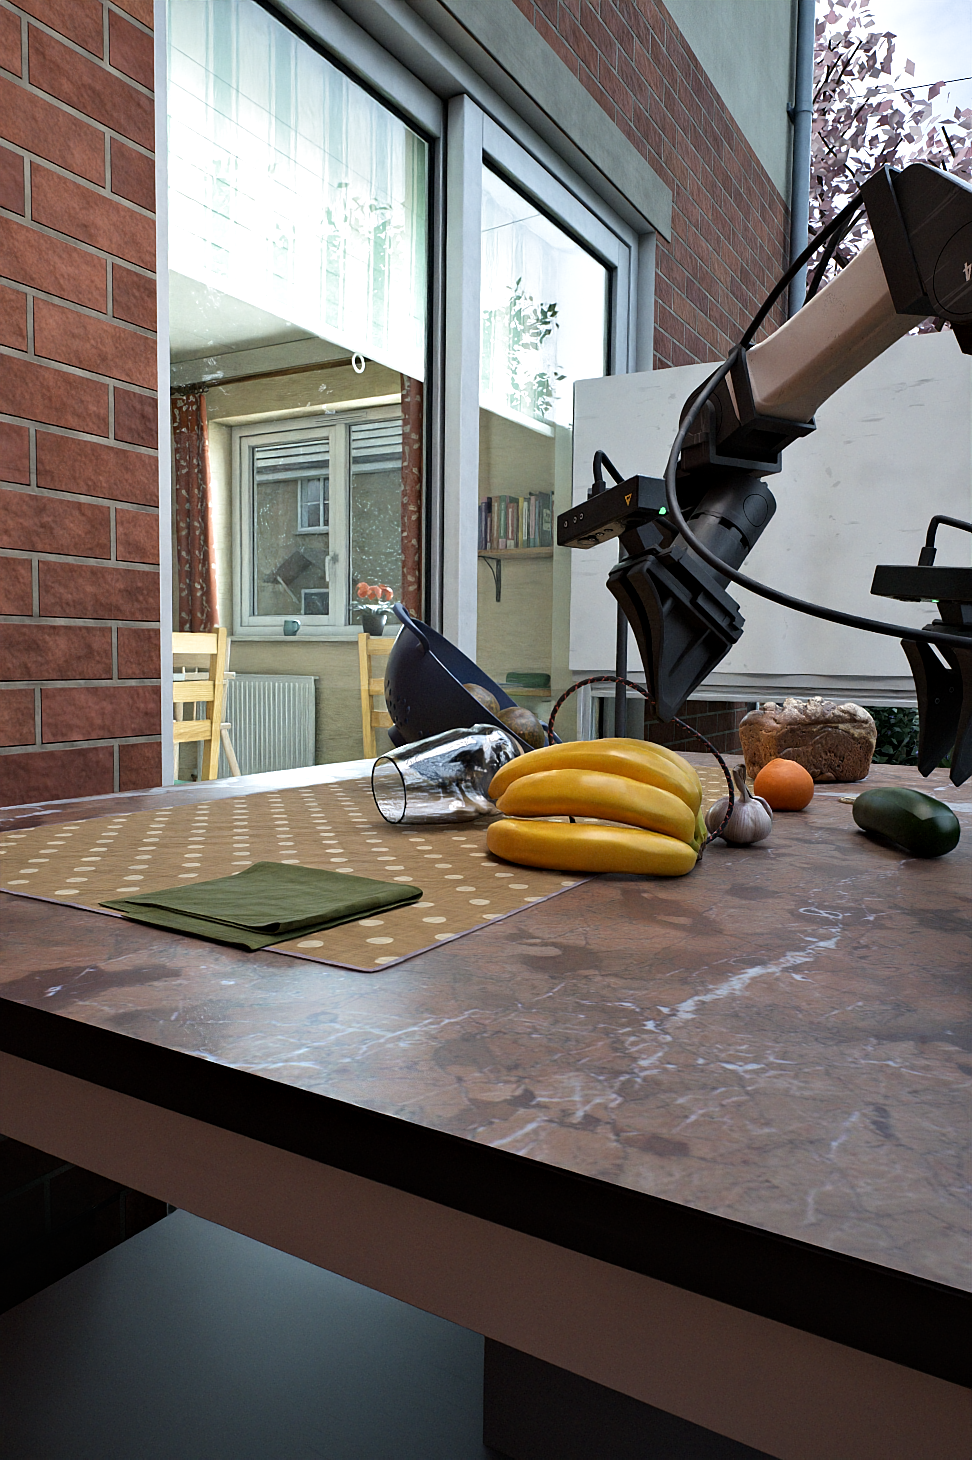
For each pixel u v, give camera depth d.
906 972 0.508
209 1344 0.922
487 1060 0.391
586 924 0.591
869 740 1.274
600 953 0.534
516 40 2.088
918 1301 0.258
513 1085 0.369
